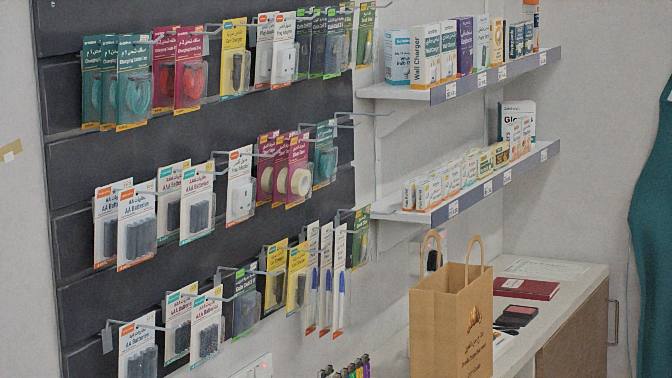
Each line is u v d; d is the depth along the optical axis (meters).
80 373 1.652
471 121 3.052
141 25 1.719
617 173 3.161
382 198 2.566
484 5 3.066
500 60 2.761
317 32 2.097
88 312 1.658
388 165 2.596
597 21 3.100
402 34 2.433
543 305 2.869
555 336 2.761
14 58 1.508
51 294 1.607
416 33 2.347
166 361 1.801
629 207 3.128
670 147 3.064
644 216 3.120
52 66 1.552
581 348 2.992
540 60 2.978
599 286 3.123
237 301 1.918
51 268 1.603
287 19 1.972
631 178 3.146
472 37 2.601
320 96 2.245
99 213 1.614
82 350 1.652
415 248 2.726
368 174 2.505
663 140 3.068
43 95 1.543
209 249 1.931
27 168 1.545
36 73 1.540
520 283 2.998
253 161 2.037
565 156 3.219
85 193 1.632
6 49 1.493
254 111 2.028
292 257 2.028
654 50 3.047
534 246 3.316
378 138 2.526
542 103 3.218
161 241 1.766
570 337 2.886
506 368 2.460
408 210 2.436
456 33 2.530
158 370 1.825
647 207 3.115
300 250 2.045
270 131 2.083
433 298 2.224
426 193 2.417
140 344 1.682
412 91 2.356
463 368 2.266
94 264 1.625
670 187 3.088
